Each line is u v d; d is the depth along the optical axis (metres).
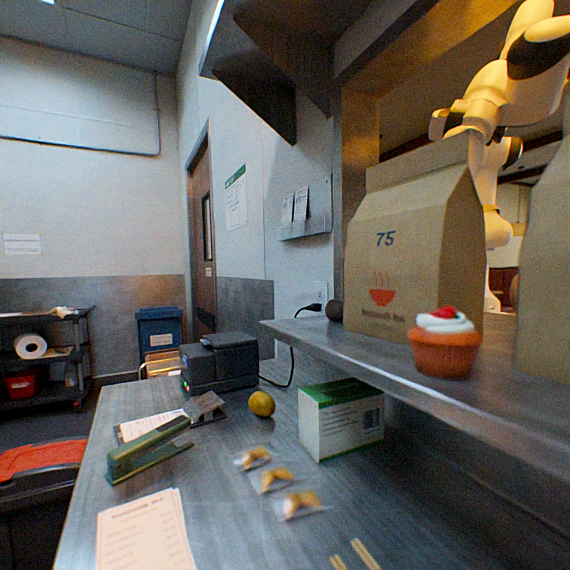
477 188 1.250
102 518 0.423
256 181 1.335
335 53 0.794
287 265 1.114
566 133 0.350
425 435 0.570
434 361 0.334
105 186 2.964
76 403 2.563
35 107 2.688
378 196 0.572
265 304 1.317
